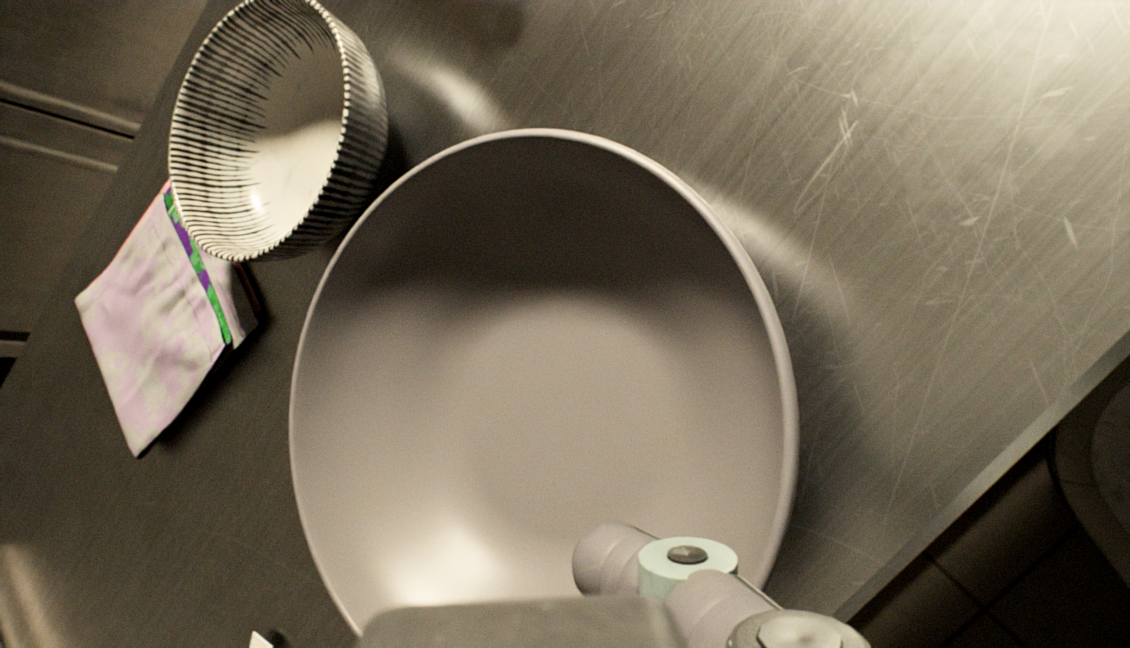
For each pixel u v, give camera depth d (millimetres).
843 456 214
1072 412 711
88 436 410
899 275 211
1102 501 690
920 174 211
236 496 344
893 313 211
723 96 243
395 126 315
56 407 430
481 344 270
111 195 421
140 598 374
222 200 331
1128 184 186
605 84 266
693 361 225
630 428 239
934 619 963
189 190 321
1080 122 193
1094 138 191
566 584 239
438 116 303
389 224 257
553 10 280
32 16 1124
